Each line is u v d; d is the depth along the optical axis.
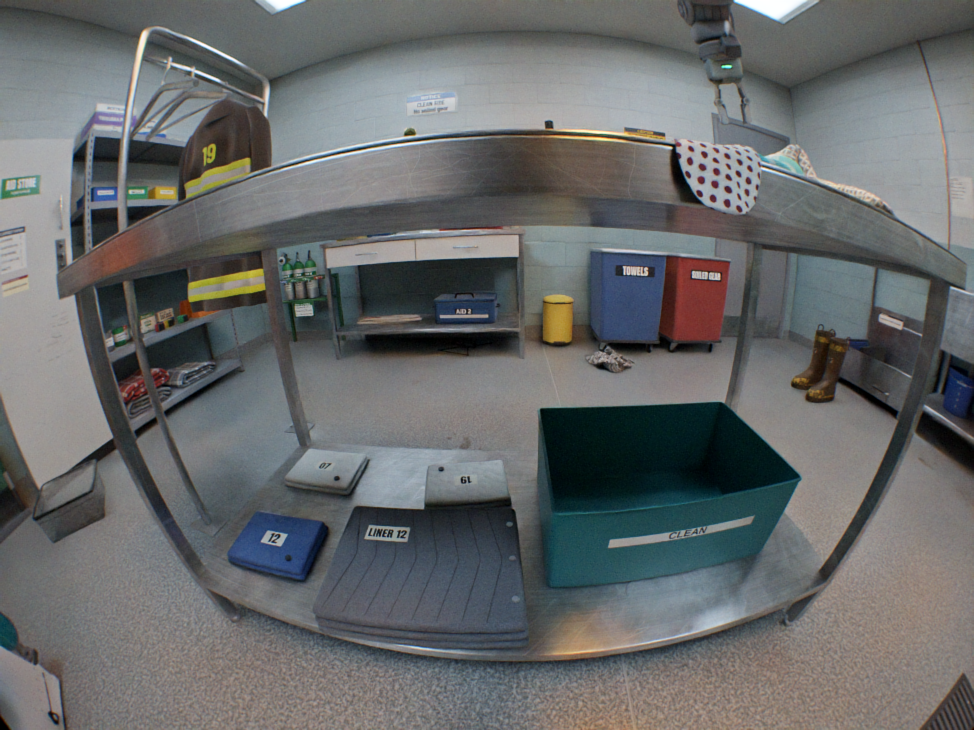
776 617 0.497
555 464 0.874
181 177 0.858
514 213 0.484
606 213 0.444
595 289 2.547
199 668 0.377
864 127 1.219
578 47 2.138
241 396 1.873
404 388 2.001
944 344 0.700
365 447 1.051
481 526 0.639
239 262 0.956
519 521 0.748
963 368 0.690
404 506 0.798
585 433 0.841
